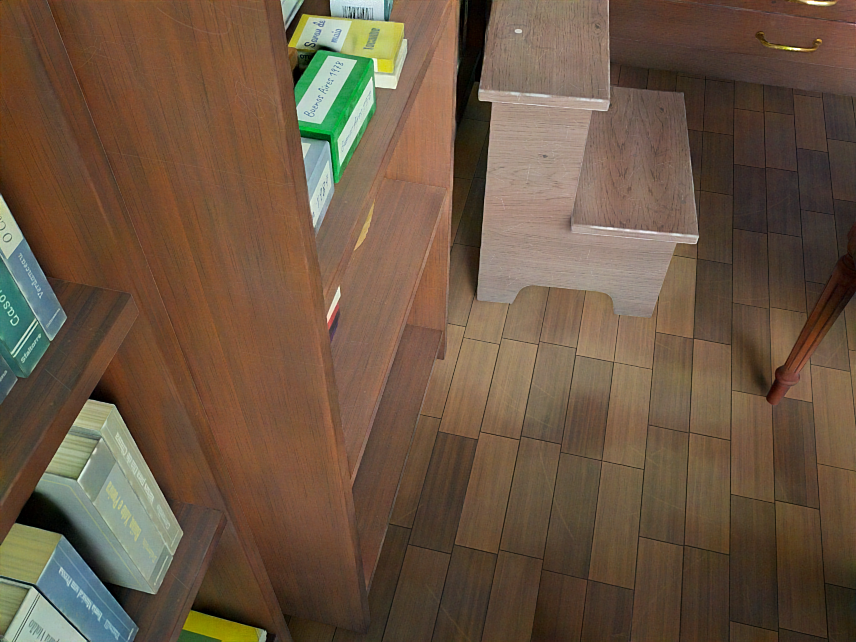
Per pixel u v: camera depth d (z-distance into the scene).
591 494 1.337
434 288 1.355
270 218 0.548
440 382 1.474
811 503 1.327
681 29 1.945
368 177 0.744
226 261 0.596
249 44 0.444
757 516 1.313
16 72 0.422
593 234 1.418
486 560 1.266
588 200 1.409
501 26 1.295
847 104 1.986
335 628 1.201
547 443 1.396
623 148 1.495
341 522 0.906
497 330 1.549
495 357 1.509
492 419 1.426
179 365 0.637
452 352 1.516
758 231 1.714
